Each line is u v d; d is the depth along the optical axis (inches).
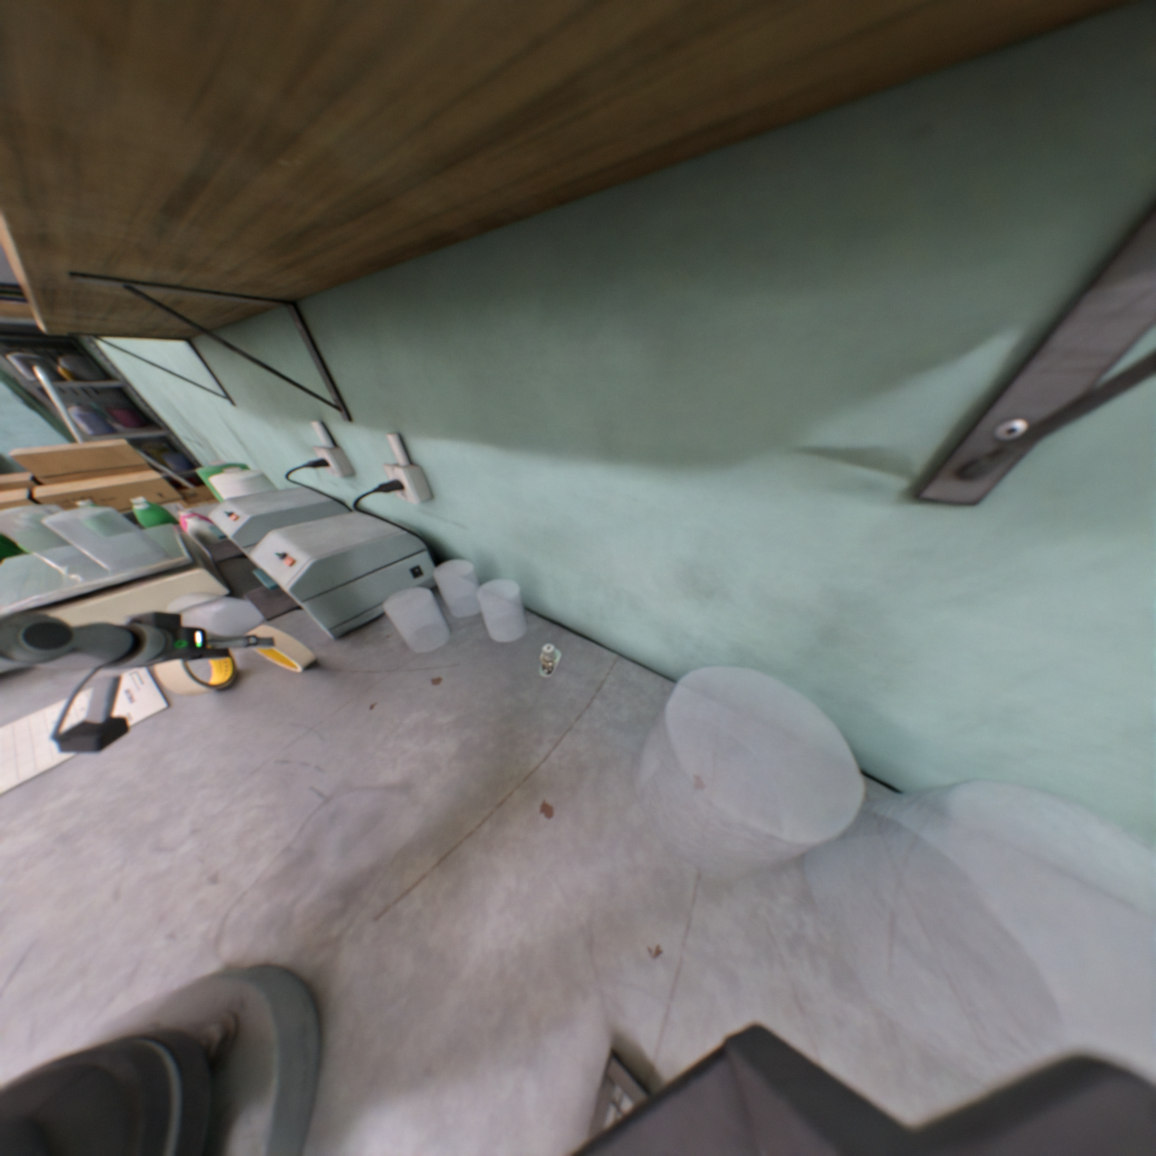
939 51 4.37
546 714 15.70
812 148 5.70
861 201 5.73
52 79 4.64
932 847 11.16
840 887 10.31
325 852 11.18
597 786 12.91
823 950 9.18
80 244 10.18
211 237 9.78
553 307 9.93
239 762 13.85
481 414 14.56
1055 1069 2.01
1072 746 8.71
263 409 32.64
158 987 8.72
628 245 7.99
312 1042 7.75
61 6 3.74
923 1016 8.22
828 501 8.69
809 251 6.39
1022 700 8.77
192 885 10.48
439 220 8.87
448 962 9.05
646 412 10.15
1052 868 11.19
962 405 6.40
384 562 20.80
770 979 8.75
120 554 22.13
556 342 10.53
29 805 12.51
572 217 8.32
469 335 12.40
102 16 3.85
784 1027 8.10
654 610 15.51
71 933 9.59
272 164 6.51
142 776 13.39
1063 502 6.38
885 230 5.76
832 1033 8.02
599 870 10.71
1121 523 6.12
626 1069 7.44
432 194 7.62
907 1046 7.86
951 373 6.25
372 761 13.84
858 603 9.79
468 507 20.12
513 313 10.82
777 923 9.64
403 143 5.97
